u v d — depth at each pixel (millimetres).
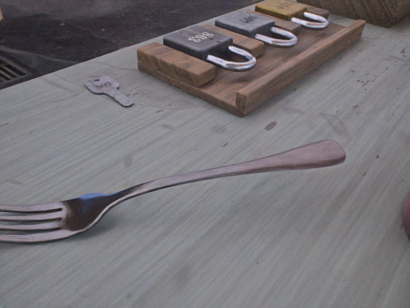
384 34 446
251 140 251
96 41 2302
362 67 363
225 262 171
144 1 3034
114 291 156
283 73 296
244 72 316
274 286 163
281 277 167
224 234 184
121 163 222
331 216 199
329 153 196
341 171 231
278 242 183
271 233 187
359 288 165
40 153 224
